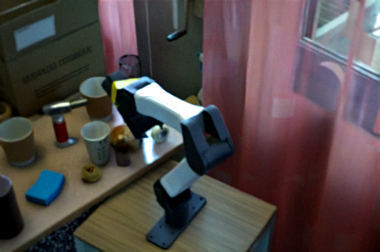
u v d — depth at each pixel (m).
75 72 1.826
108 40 1.971
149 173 1.650
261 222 1.509
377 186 1.354
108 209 1.548
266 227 1.532
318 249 1.563
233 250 1.441
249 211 1.538
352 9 1.269
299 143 1.561
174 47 2.047
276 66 1.360
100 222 1.514
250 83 1.462
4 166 1.618
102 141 1.554
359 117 1.589
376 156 1.275
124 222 1.514
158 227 1.487
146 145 1.680
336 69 1.385
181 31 1.789
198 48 1.941
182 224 1.483
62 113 1.603
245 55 1.568
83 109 1.809
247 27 1.511
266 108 1.453
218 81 1.667
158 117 1.282
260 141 1.533
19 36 1.596
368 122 1.573
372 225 1.455
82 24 1.750
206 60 1.623
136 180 1.629
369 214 1.422
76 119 1.772
